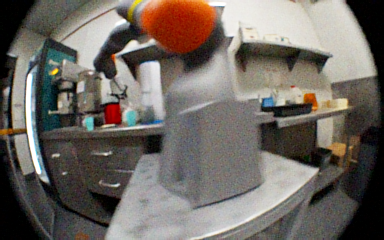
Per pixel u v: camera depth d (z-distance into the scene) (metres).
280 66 1.063
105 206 0.745
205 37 0.235
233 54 1.095
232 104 0.165
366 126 0.412
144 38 1.142
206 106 0.157
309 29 0.981
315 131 0.992
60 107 0.805
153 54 1.006
